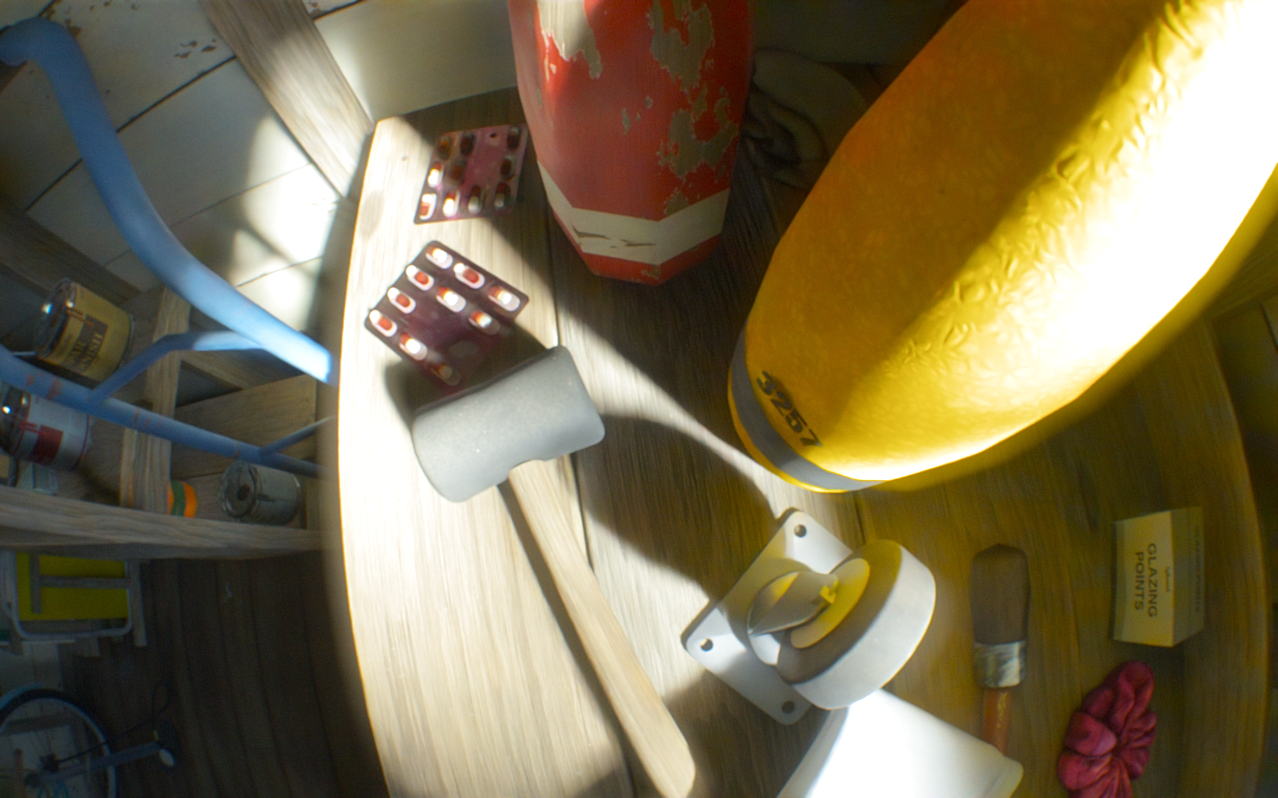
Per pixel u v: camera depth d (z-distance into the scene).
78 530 0.260
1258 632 0.148
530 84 0.172
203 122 0.340
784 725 0.221
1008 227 0.068
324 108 0.341
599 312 0.289
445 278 0.295
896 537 0.253
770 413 0.190
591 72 0.146
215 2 0.188
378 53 0.366
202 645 0.937
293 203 0.519
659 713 0.203
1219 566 0.195
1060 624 0.233
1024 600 0.207
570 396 0.218
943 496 0.259
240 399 0.800
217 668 0.922
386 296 0.291
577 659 0.231
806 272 0.127
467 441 0.212
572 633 0.236
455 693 0.223
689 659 0.233
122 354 0.392
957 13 0.069
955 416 0.110
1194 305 0.213
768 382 0.176
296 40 0.279
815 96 0.294
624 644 0.212
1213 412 0.206
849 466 0.173
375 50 0.361
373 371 0.276
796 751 0.217
